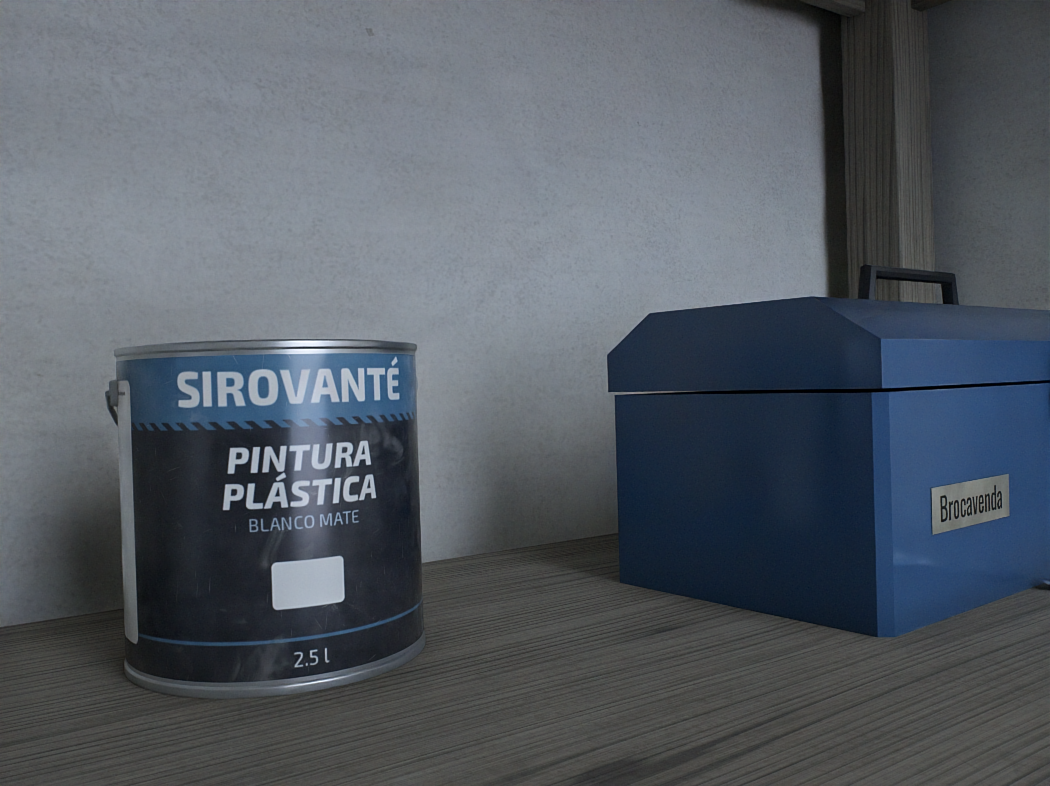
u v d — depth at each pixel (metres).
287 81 0.721
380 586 0.442
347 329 0.748
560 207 0.874
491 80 0.831
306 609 0.418
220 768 0.335
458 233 0.809
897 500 0.479
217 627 0.412
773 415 0.524
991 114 1.030
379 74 0.767
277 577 0.414
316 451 0.421
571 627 0.515
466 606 0.570
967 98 1.051
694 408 0.570
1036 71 0.989
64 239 0.629
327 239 0.739
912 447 0.489
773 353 0.523
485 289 0.824
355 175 0.754
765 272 1.039
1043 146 0.985
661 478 0.592
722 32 1.004
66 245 0.630
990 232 1.034
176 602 0.417
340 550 0.426
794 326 0.512
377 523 0.441
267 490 0.413
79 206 0.635
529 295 0.852
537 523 0.854
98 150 0.642
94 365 0.639
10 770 0.338
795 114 1.073
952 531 0.514
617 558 0.709
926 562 0.496
